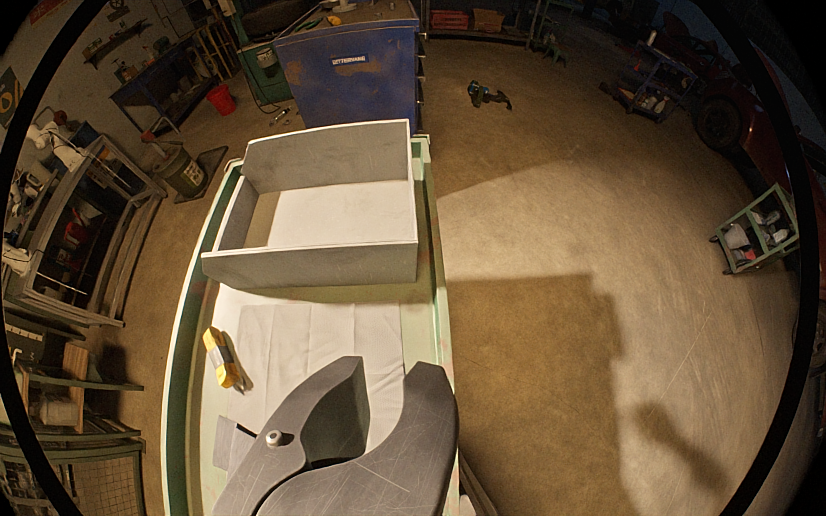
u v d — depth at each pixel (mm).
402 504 51
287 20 1271
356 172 376
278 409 84
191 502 200
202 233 334
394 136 312
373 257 245
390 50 568
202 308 322
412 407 89
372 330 300
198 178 1452
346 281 310
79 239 1101
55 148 559
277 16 1203
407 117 803
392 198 380
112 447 605
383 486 56
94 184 1149
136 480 662
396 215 366
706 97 1464
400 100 736
